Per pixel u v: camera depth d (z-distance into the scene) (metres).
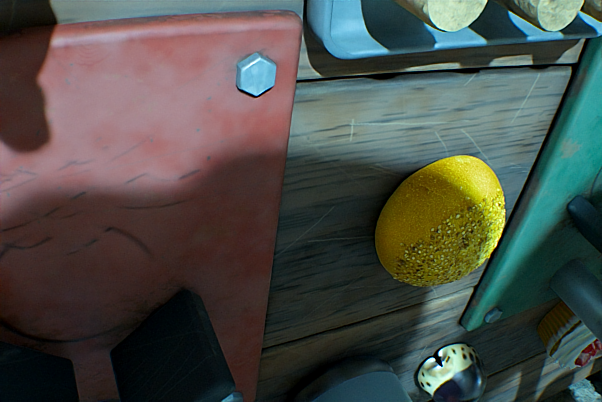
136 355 0.217
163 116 0.169
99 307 0.210
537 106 0.263
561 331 0.437
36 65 0.141
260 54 0.168
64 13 0.148
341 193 0.244
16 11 0.141
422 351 0.391
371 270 0.294
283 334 0.299
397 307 0.332
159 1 0.157
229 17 0.160
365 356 0.347
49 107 0.151
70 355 0.222
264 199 0.209
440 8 0.144
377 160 0.240
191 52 0.159
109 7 0.152
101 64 0.149
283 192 0.229
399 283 0.314
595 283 0.356
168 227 0.199
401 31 0.190
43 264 0.186
